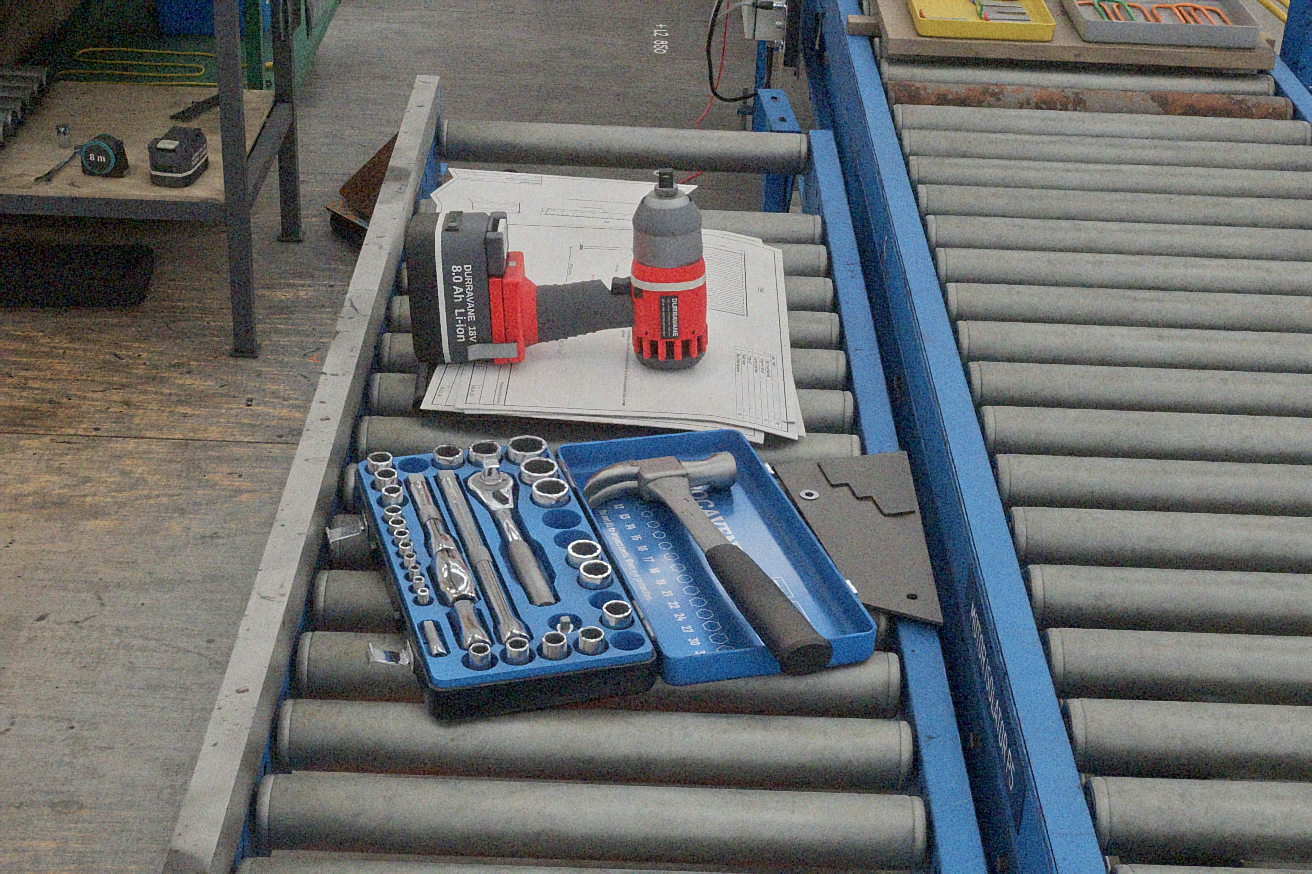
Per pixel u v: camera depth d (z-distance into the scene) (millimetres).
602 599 1526
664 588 1587
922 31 2549
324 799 1360
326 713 1438
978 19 2621
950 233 2116
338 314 3837
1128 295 1977
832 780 1444
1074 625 1526
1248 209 2199
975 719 1686
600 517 1676
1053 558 1597
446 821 1358
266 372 3618
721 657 1473
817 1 3107
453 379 1840
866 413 1884
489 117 4801
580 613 1495
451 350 1842
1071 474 1671
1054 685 1448
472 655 1429
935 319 1922
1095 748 1369
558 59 5194
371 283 1970
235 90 3436
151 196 3528
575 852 1366
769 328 1982
